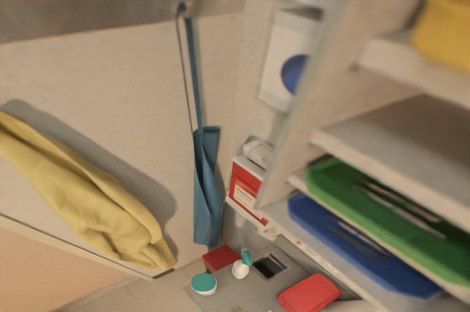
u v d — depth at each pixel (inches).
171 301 64.68
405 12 5.32
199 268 70.51
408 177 6.99
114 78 14.24
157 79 15.57
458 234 9.28
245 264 24.51
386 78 7.52
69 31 11.29
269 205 13.79
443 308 9.74
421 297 10.01
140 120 17.78
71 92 13.79
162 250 41.18
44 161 15.00
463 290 8.20
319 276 28.82
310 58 5.58
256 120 20.25
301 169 11.33
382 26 5.36
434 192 6.69
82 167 16.89
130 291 65.93
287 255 34.62
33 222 22.15
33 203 20.04
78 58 12.49
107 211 21.45
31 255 30.25
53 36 11.18
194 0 12.59
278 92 14.12
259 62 15.97
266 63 13.38
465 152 7.76
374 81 7.33
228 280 32.15
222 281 32.04
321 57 5.37
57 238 26.19
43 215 21.95
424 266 8.32
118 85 14.72
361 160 7.77
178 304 64.27
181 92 17.32
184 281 68.05
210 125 21.94
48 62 12.03
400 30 5.71
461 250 8.86
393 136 8.16
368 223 8.83
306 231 12.81
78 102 14.47
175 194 30.27
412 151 7.71
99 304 63.66
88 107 15.04
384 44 5.31
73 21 11.04
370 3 4.64
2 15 9.84
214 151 24.43
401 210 9.41
